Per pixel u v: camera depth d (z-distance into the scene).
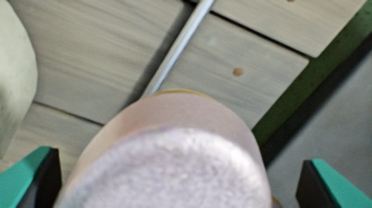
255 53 0.257
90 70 0.272
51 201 0.096
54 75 0.276
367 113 0.320
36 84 0.273
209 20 0.241
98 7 0.238
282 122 0.373
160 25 0.245
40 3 0.238
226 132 0.071
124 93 0.285
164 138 0.068
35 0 0.236
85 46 0.258
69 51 0.261
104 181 0.071
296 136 0.339
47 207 0.093
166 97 0.081
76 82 0.280
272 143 0.370
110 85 0.281
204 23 0.243
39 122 0.309
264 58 0.260
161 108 0.076
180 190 0.071
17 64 0.232
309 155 0.351
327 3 0.231
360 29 0.337
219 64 0.264
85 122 0.309
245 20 0.240
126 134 0.070
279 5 0.233
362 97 0.310
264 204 0.074
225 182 0.071
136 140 0.069
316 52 0.255
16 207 0.078
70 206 0.074
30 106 0.298
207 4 0.223
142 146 0.069
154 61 0.264
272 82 0.274
